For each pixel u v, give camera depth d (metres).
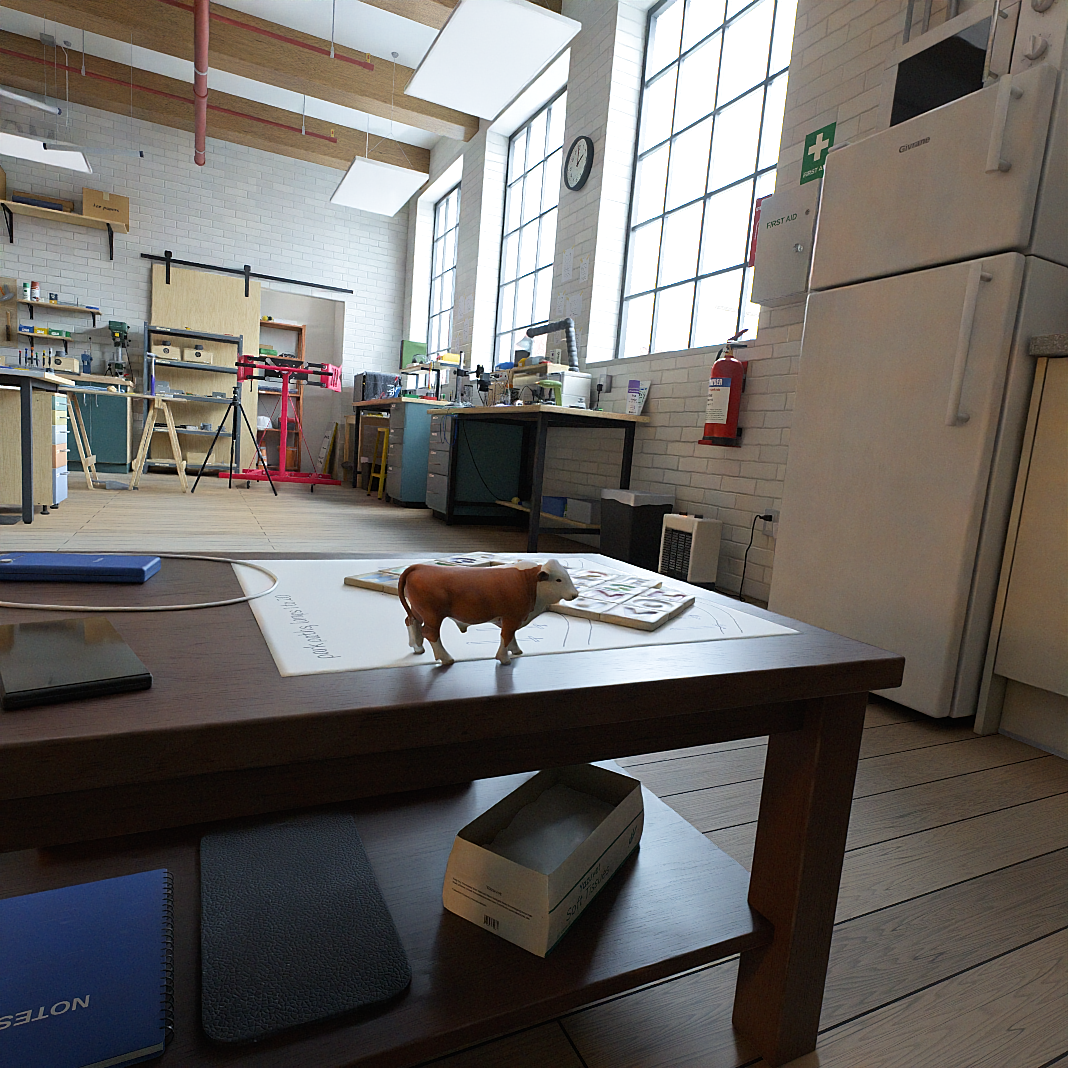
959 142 1.543
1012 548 1.549
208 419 7.494
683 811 1.144
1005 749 1.531
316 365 6.365
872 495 1.724
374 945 0.593
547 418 3.489
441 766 0.481
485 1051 0.663
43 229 6.681
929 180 1.604
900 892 0.971
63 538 3.107
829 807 0.645
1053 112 1.432
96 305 6.957
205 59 4.947
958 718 1.706
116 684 0.400
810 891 0.651
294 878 0.672
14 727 0.349
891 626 1.672
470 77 4.124
